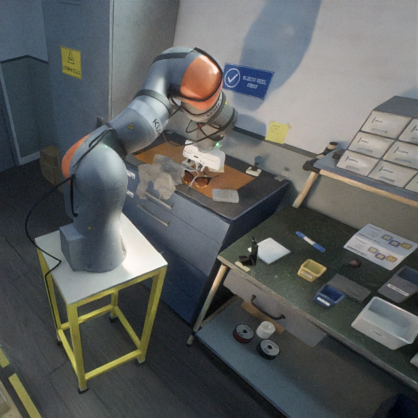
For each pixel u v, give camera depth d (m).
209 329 1.773
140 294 2.221
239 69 1.456
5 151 3.427
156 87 0.896
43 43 2.660
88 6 1.429
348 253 1.259
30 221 2.883
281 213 1.460
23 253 2.589
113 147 0.944
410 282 1.025
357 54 1.121
